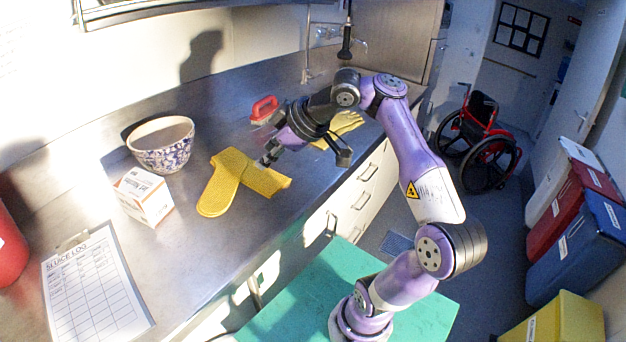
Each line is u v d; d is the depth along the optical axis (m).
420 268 0.261
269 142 0.464
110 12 0.481
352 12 1.534
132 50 0.590
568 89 1.533
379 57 1.582
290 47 1.196
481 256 0.219
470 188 1.998
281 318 0.545
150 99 0.697
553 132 1.695
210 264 0.445
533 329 0.737
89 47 0.473
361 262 0.697
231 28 0.866
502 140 1.712
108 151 0.625
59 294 0.300
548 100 2.709
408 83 1.481
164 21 0.636
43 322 0.244
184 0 0.657
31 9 0.289
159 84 0.717
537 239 1.141
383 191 1.527
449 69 2.333
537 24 2.548
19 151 0.377
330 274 0.659
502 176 1.962
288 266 0.691
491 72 3.306
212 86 0.895
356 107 1.094
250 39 0.968
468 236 0.215
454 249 0.207
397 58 1.518
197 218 0.534
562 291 0.685
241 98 1.049
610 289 0.606
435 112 2.637
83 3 0.404
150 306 0.350
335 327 0.498
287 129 0.359
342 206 0.905
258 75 1.078
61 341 0.233
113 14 0.491
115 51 0.545
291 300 0.587
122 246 0.436
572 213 0.914
